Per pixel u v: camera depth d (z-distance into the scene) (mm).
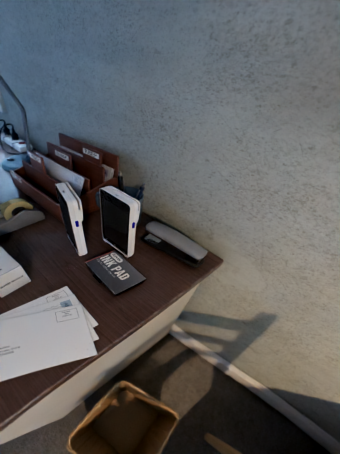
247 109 312
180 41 307
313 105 255
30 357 281
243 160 368
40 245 457
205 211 489
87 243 484
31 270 405
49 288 382
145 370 881
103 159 552
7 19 536
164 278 442
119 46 376
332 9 199
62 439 657
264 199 384
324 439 693
